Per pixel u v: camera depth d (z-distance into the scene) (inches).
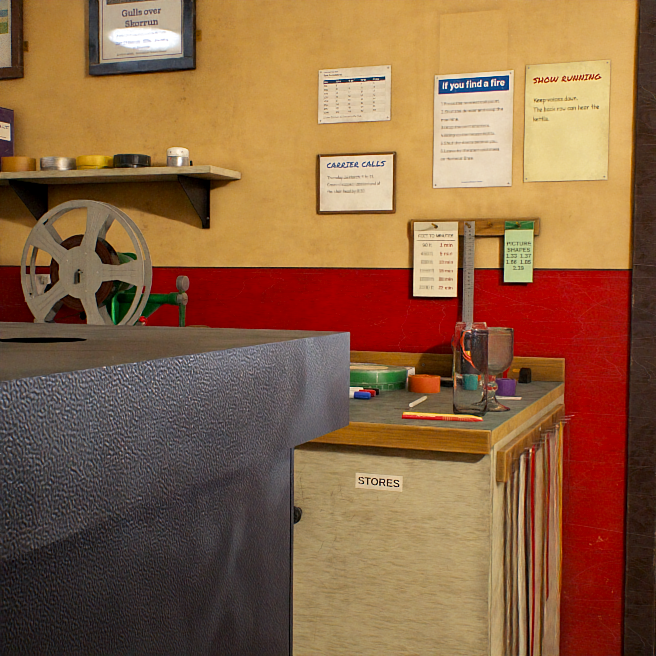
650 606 101.00
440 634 72.58
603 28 100.74
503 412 79.38
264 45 113.74
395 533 73.44
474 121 105.57
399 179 108.86
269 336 10.99
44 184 124.65
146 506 8.73
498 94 104.57
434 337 108.26
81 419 6.98
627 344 101.25
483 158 105.41
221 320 117.18
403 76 108.20
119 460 7.44
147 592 8.79
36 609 7.35
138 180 118.17
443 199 107.24
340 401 11.80
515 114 104.17
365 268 110.67
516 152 104.31
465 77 105.71
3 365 7.26
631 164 100.36
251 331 11.95
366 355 110.33
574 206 102.48
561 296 103.34
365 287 110.77
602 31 100.79
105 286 105.71
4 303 127.89
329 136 111.47
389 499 73.49
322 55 111.34
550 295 103.72
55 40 123.47
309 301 113.18
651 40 98.61
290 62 112.72
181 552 9.33
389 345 110.09
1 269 127.82
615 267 101.33
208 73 116.36
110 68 119.92
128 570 8.49
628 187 100.56
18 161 118.89
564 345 103.45
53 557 7.52
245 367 9.39
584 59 101.52
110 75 120.96
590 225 102.01
